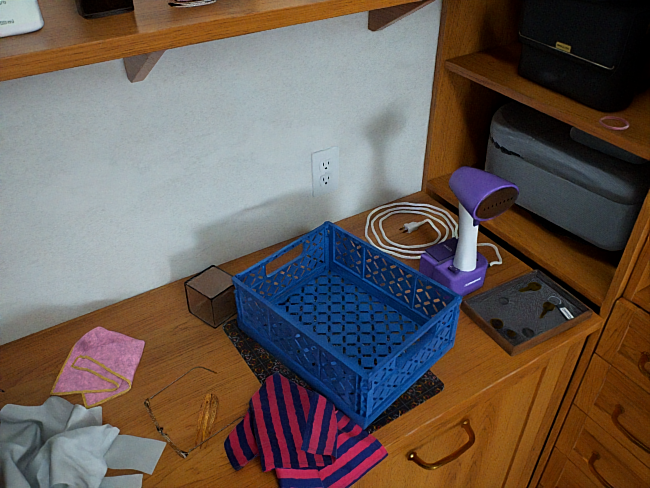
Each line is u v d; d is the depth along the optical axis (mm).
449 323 986
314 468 853
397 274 1075
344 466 866
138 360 1030
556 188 1170
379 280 1125
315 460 864
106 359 1015
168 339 1082
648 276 1047
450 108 1363
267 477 855
